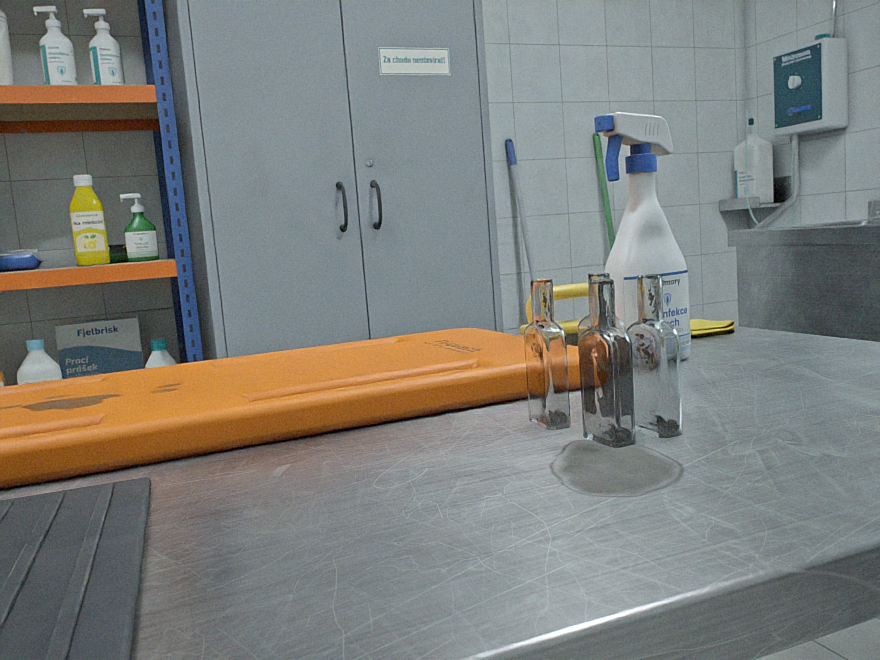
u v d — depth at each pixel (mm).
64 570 380
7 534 438
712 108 3027
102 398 691
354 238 2026
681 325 835
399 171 2055
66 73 1863
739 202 2966
